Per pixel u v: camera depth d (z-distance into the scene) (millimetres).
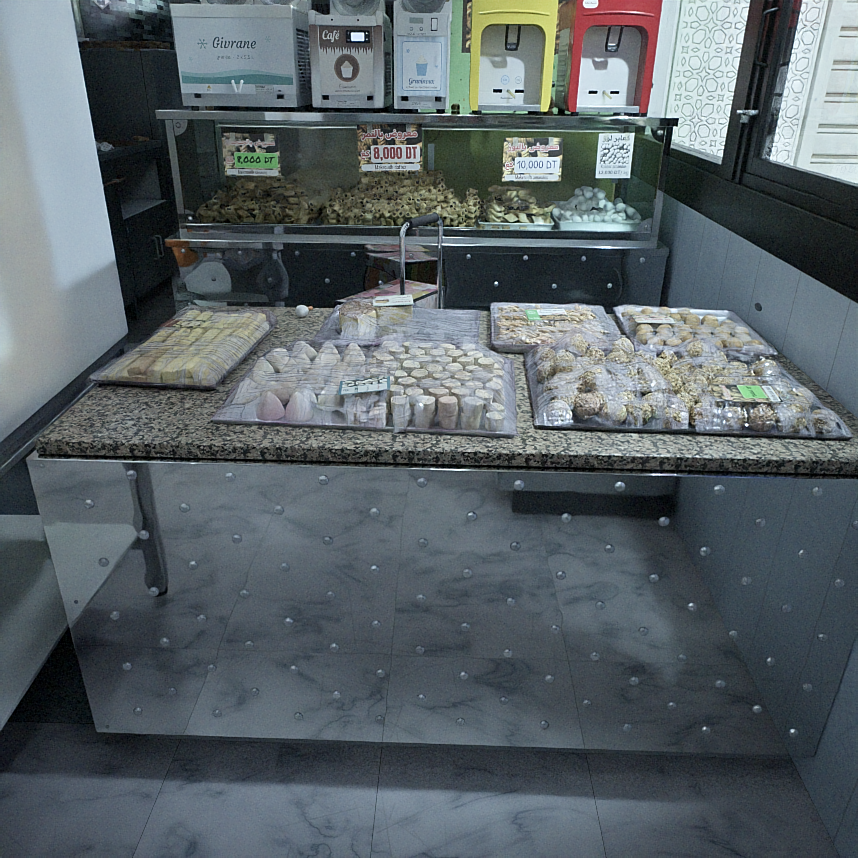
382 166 2700
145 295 5354
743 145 2175
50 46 1597
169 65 5288
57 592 1948
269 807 1648
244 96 2633
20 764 1742
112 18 5767
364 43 2547
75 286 1723
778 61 2020
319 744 1803
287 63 2582
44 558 2082
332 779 1715
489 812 1643
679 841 1586
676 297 2764
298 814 1633
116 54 4966
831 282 1650
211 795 1673
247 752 1780
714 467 1366
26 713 1879
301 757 1769
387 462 1384
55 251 1629
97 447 1389
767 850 1570
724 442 1412
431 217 2369
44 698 1925
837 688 1585
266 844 1569
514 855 1553
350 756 1773
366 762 1758
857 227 1572
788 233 1865
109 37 5724
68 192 1684
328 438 1407
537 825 1616
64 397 1690
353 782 1708
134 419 1473
